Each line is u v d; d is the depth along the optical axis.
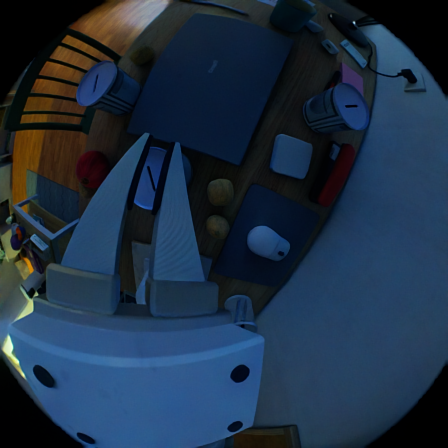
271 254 0.318
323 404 0.125
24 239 0.601
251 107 0.213
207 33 0.132
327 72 0.180
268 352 0.353
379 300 0.157
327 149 0.261
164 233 0.051
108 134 0.227
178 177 0.058
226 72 0.181
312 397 0.157
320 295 0.291
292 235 0.343
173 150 0.060
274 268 0.382
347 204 0.295
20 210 0.562
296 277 0.392
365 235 0.229
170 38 0.140
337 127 0.182
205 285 0.052
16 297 0.822
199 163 0.273
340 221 0.306
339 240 0.294
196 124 0.223
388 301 0.140
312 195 0.300
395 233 0.163
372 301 0.170
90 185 0.208
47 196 0.887
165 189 0.054
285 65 0.184
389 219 0.180
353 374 0.124
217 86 0.194
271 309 0.436
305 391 0.181
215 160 0.272
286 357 0.287
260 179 0.291
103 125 0.216
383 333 0.121
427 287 0.076
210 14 0.098
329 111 0.163
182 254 0.052
